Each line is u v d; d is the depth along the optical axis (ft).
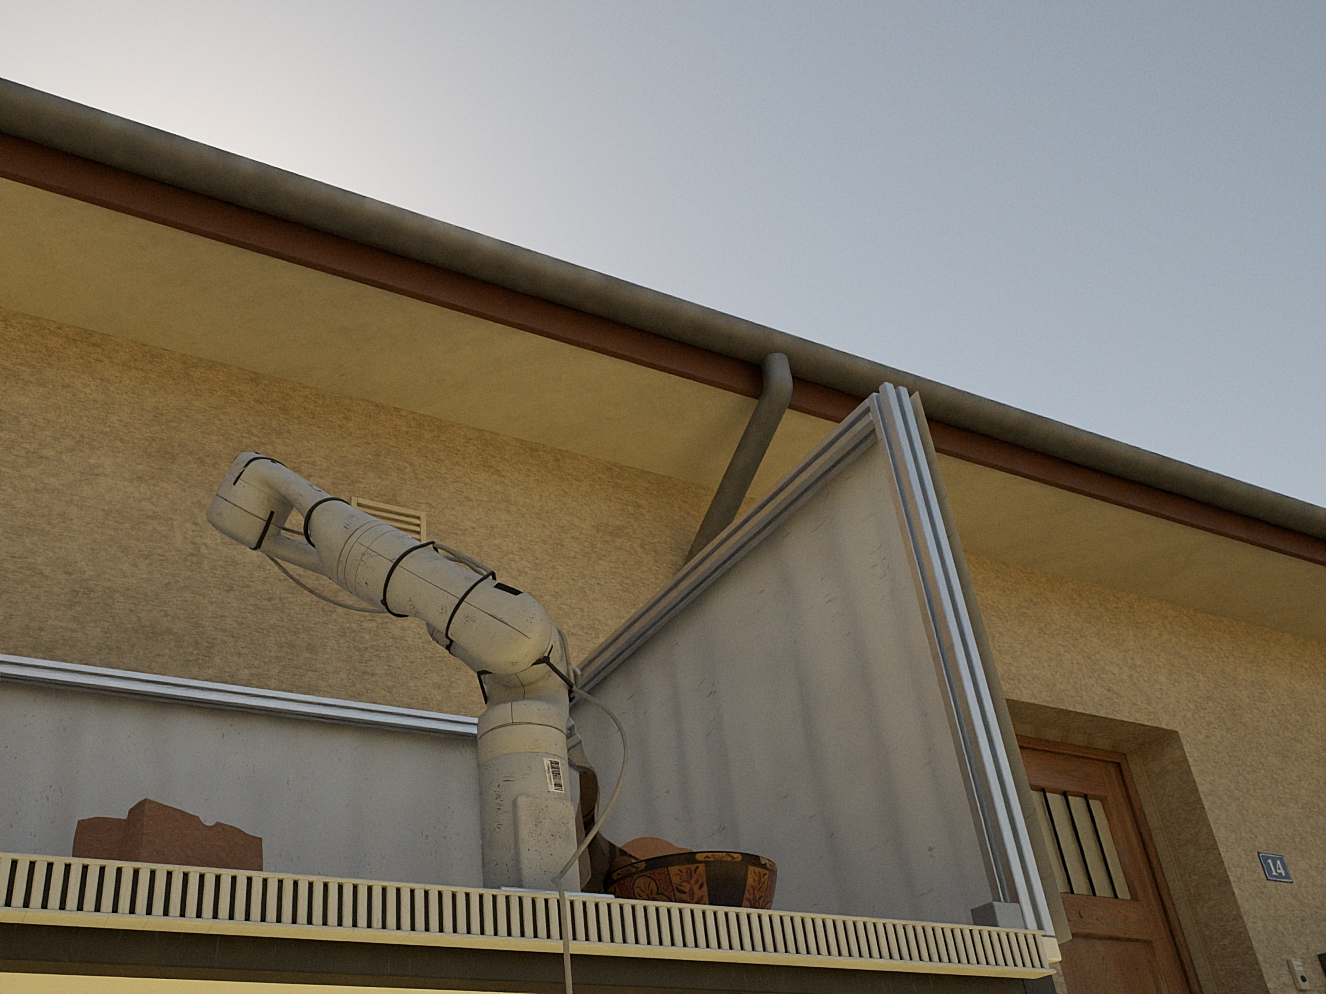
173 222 8.913
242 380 10.457
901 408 5.503
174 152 8.719
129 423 9.744
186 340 10.175
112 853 5.968
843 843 5.511
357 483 10.482
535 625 4.035
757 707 6.328
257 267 9.483
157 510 9.481
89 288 9.592
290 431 10.427
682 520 12.074
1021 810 4.665
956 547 5.205
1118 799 14.291
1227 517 13.817
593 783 4.903
